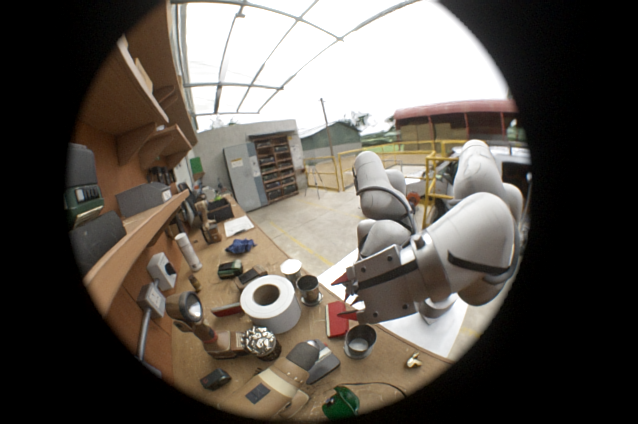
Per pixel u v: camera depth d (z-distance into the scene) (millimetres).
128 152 311
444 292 66
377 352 180
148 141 483
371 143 46392
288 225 2932
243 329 304
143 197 280
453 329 165
